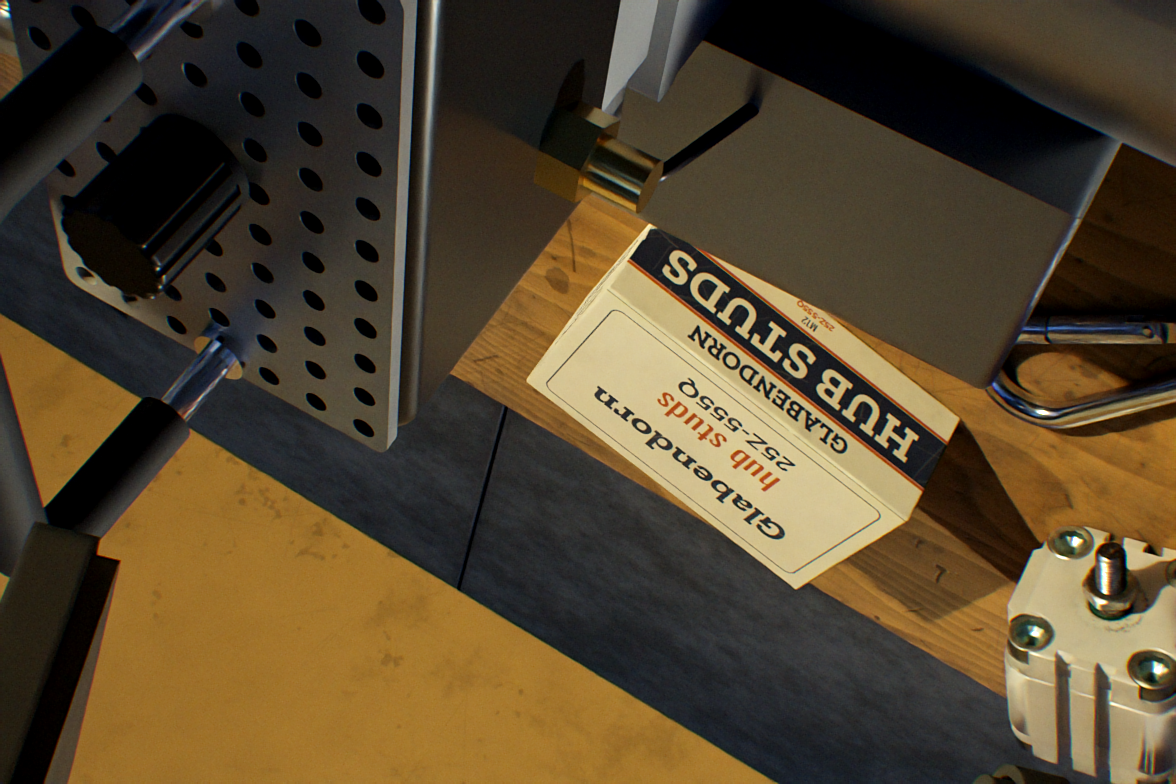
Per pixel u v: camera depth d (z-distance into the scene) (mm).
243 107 243
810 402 590
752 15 360
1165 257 514
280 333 284
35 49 260
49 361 701
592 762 650
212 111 248
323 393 291
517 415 2458
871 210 365
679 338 580
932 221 358
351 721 642
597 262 654
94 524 272
